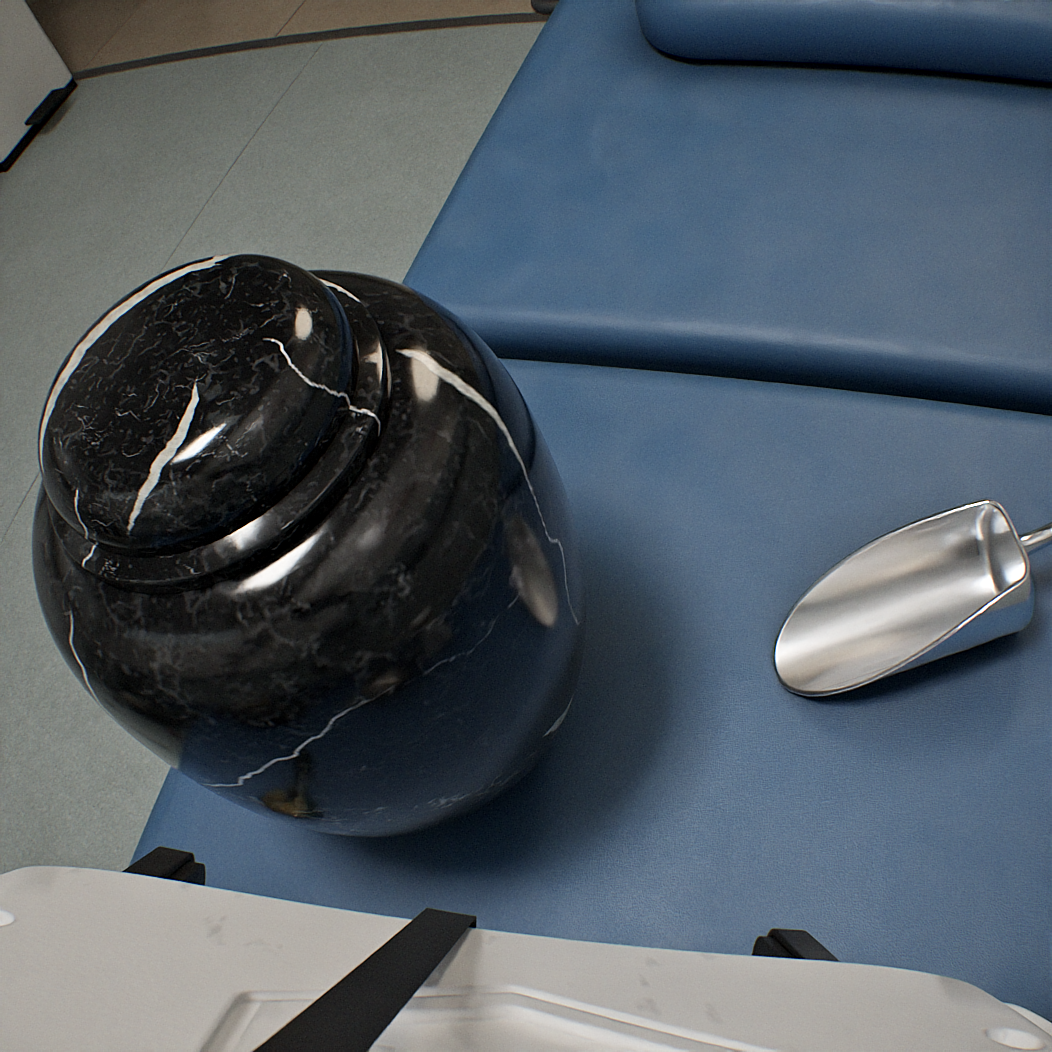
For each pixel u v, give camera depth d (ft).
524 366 2.178
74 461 1.073
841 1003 0.283
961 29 2.183
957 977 1.367
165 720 1.143
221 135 6.710
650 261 2.230
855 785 1.564
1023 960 1.349
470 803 1.433
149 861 0.488
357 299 1.221
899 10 2.225
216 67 7.295
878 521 1.781
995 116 2.211
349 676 1.111
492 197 2.474
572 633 1.397
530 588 1.245
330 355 1.094
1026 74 2.200
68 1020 0.198
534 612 1.267
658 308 2.155
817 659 1.679
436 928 0.302
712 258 2.190
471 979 0.271
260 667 1.087
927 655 1.525
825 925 1.466
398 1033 0.233
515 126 2.603
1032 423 1.796
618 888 1.583
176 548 1.072
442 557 1.123
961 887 1.434
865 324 2.000
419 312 1.249
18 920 0.257
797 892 1.504
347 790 1.252
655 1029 0.253
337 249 5.688
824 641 1.689
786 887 1.513
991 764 1.515
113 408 1.081
